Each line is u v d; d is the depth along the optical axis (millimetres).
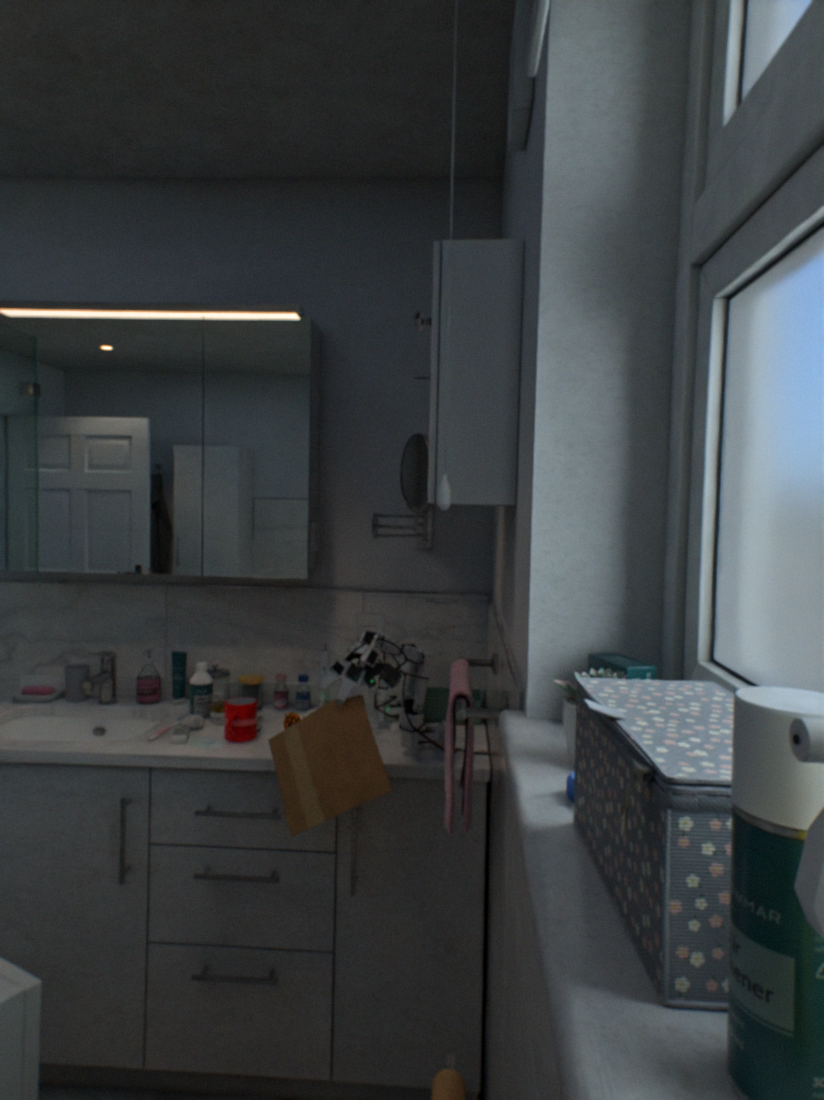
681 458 902
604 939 483
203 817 1765
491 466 1248
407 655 1683
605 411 957
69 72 1680
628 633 967
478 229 2132
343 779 1562
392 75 1647
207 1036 1787
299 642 2215
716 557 848
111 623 2255
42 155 2078
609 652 970
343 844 1743
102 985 1801
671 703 578
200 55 1598
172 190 2192
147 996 1794
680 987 420
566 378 958
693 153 890
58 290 2230
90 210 2212
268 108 1794
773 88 696
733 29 826
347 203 2156
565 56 941
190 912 1777
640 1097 358
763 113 716
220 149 2003
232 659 2232
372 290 2162
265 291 2185
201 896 1774
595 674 814
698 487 866
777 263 711
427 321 1275
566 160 947
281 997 1770
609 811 542
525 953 840
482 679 2179
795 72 625
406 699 1745
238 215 2181
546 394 961
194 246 2195
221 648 2233
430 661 1730
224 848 1765
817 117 581
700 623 856
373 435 2181
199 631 2236
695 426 883
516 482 1246
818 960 335
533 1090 742
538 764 805
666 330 947
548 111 946
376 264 2158
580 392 958
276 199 2171
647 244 944
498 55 1571
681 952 419
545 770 787
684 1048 390
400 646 1671
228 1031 1783
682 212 926
